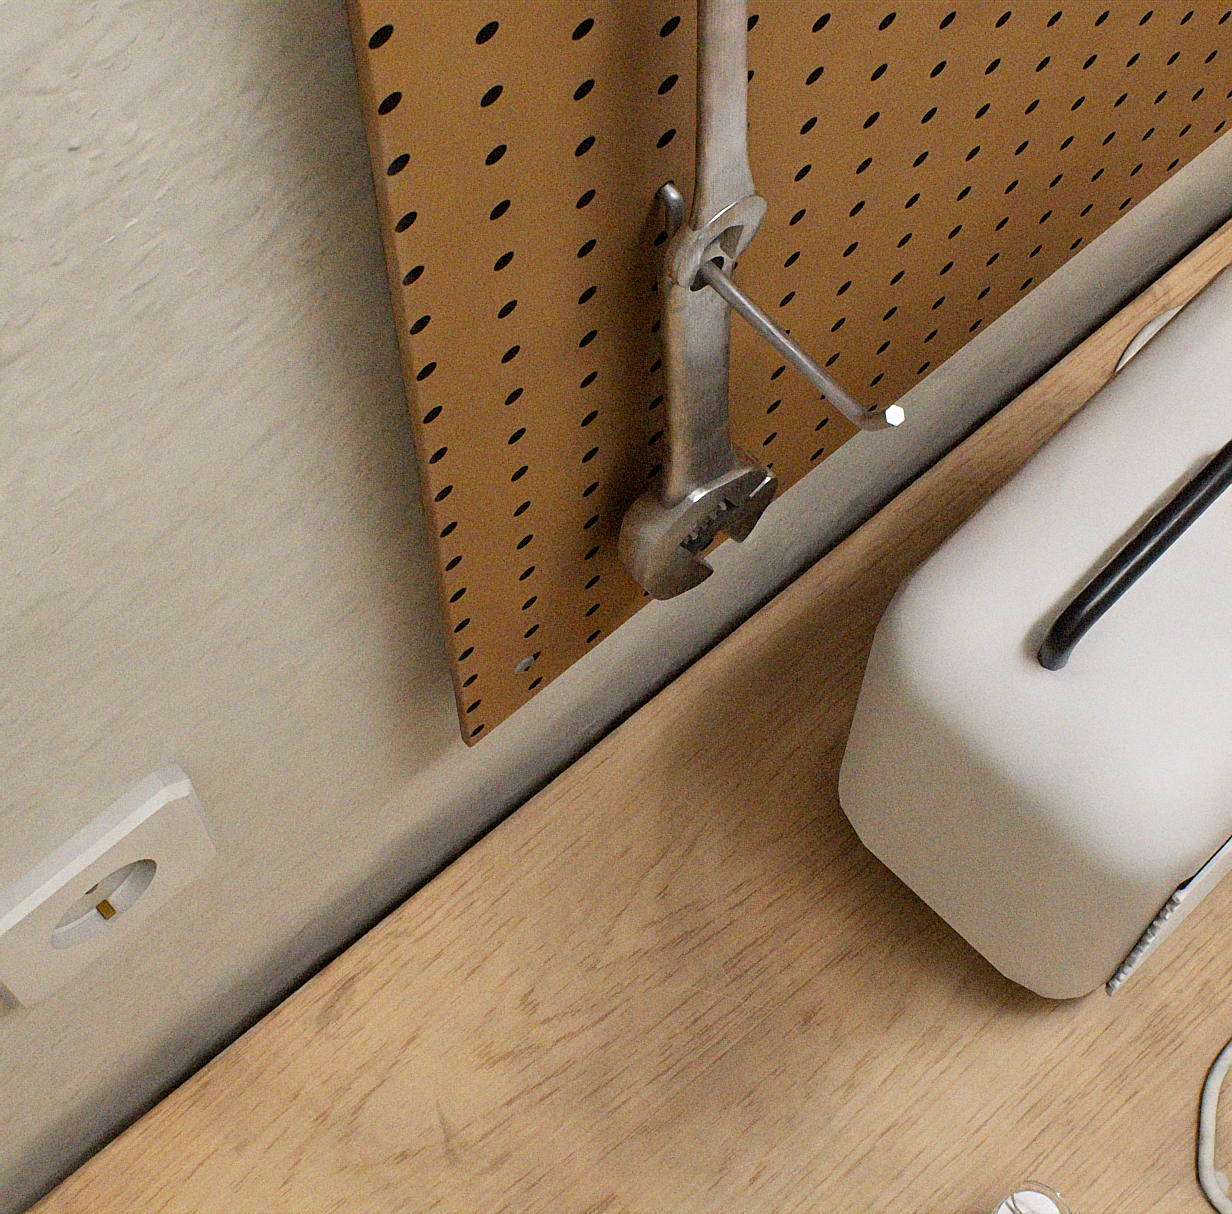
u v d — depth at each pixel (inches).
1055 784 33.76
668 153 27.12
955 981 41.48
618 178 26.74
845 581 43.68
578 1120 40.76
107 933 34.69
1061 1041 41.15
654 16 24.55
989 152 33.99
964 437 47.69
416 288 25.43
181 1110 40.78
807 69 27.94
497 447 29.94
